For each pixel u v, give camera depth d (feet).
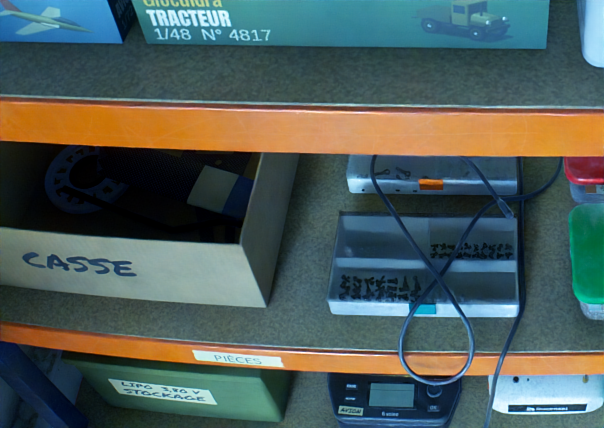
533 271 2.805
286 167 2.936
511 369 2.622
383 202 2.999
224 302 2.606
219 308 2.611
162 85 1.751
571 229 2.702
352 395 3.440
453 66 1.844
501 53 1.884
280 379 3.430
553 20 1.982
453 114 1.748
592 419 3.558
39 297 2.560
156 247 2.375
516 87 1.803
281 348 2.527
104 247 2.380
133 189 2.946
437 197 3.031
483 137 1.801
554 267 2.821
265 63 1.823
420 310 2.584
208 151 3.117
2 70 1.754
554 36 1.938
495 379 2.566
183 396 3.260
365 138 1.793
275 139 1.789
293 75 1.798
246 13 1.786
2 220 2.647
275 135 1.780
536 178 3.122
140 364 3.058
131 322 2.534
